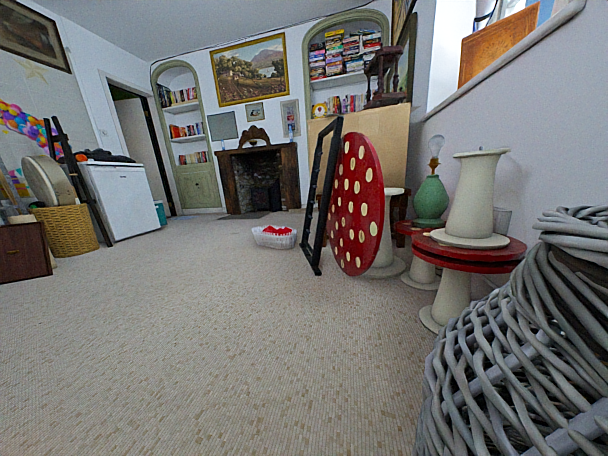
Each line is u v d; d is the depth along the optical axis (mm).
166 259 1574
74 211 1798
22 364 681
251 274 1211
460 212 575
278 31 2679
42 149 2123
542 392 94
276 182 3296
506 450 91
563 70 492
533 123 573
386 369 569
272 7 2351
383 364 584
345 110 2829
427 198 834
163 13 2320
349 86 2932
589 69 439
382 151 1327
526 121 595
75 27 2365
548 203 531
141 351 698
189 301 977
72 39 2339
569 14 458
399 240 1428
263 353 652
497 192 714
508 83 662
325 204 1097
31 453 442
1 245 1351
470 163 540
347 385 534
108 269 1461
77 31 2383
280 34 2660
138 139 3506
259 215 3238
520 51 597
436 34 1241
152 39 2710
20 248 1382
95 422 492
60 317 928
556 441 82
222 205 3650
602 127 417
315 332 723
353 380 545
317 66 2737
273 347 672
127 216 2250
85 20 2333
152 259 1597
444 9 1201
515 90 634
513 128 643
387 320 754
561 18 472
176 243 1998
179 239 2140
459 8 1186
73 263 1645
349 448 411
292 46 2694
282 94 2874
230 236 2104
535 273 123
